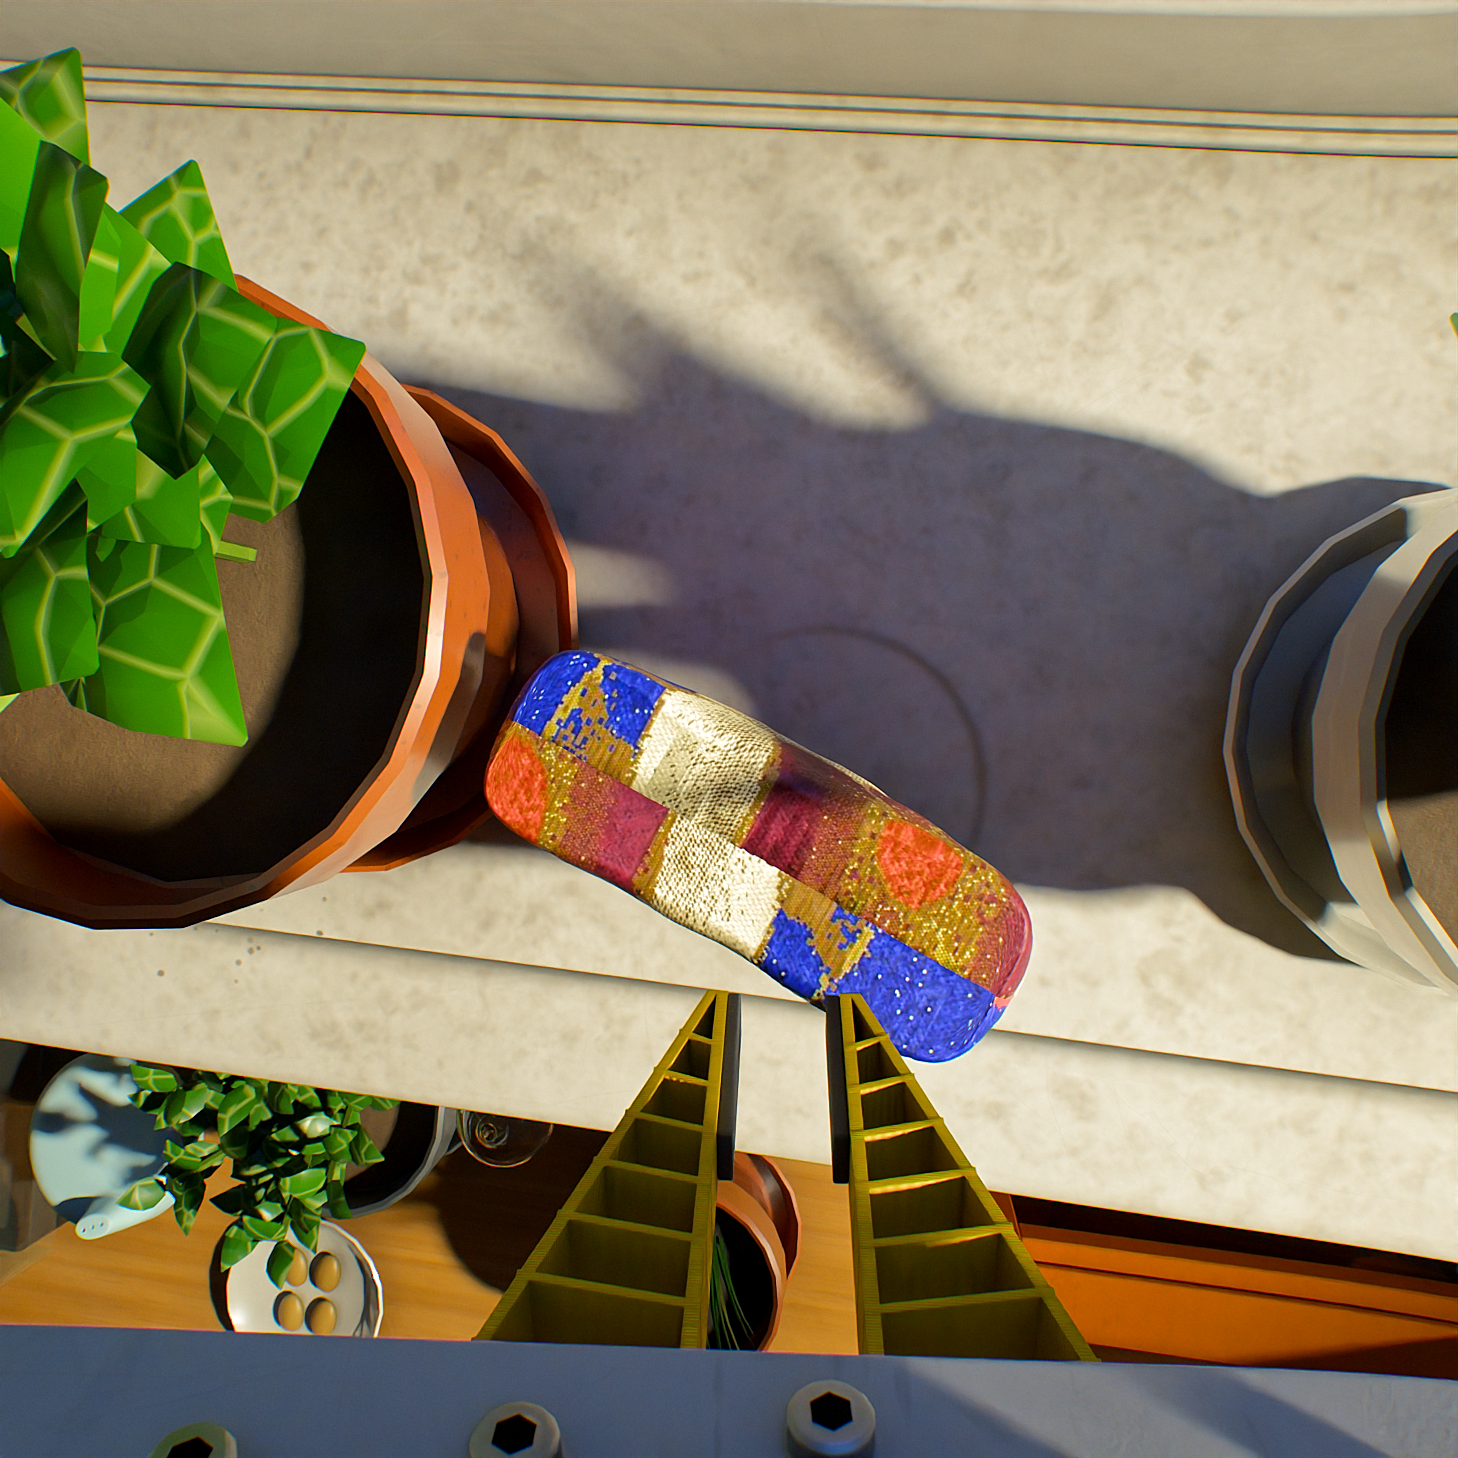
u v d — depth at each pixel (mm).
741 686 298
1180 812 285
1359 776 201
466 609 216
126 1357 94
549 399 304
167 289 147
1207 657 284
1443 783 218
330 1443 87
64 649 121
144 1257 686
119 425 126
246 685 232
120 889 228
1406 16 237
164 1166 551
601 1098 305
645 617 301
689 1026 179
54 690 238
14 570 126
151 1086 488
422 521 204
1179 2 240
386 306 309
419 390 291
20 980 326
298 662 231
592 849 203
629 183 300
